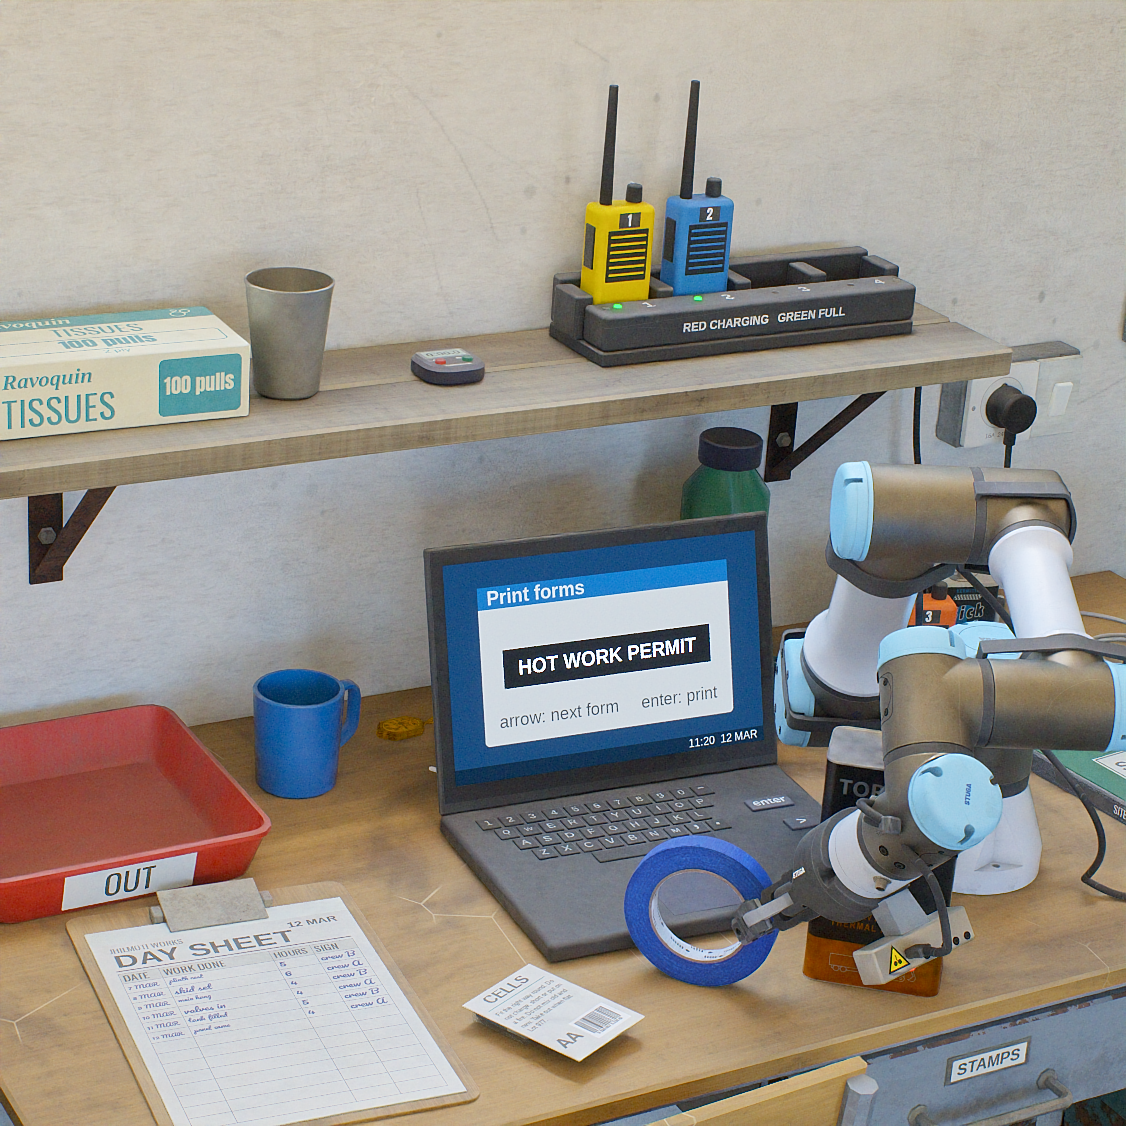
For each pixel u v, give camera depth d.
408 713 2.483
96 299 2.237
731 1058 1.974
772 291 2.440
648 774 2.337
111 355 2.105
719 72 2.455
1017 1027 2.134
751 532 2.355
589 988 2.052
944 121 2.603
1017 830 2.228
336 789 2.332
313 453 2.164
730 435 2.502
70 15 2.136
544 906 2.127
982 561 2.019
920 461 2.687
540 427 2.261
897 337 2.500
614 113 2.330
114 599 2.350
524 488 2.520
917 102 2.578
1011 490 1.996
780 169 2.529
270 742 2.290
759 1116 1.761
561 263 2.448
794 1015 2.035
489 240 2.402
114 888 2.110
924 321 2.557
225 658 2.428
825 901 1.901
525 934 2.122
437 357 2.299
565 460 2.531
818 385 2.391
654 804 2.300
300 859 2.211
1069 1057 2.179
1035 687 1.840
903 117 2.577
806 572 2.729
